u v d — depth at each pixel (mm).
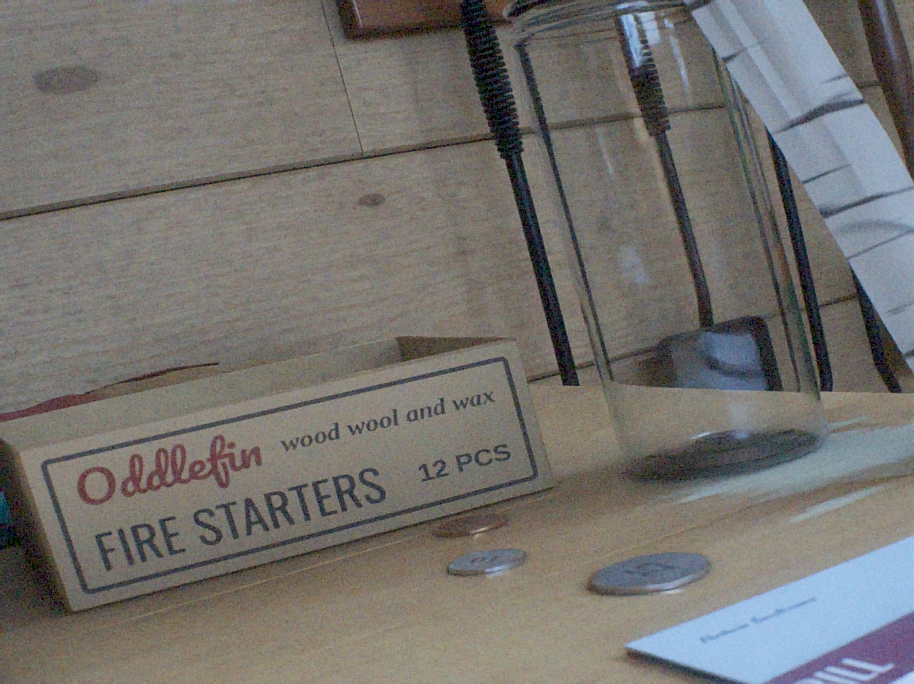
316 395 367
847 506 313
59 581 344
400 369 376
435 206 778
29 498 341
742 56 346
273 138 732
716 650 230
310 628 296
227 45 720
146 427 350
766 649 226
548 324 756
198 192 713
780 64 343
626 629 256
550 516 361
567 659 245
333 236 748
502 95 739
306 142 741
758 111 347
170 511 353
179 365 708
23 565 419
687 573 280
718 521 323
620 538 325
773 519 315
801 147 344
